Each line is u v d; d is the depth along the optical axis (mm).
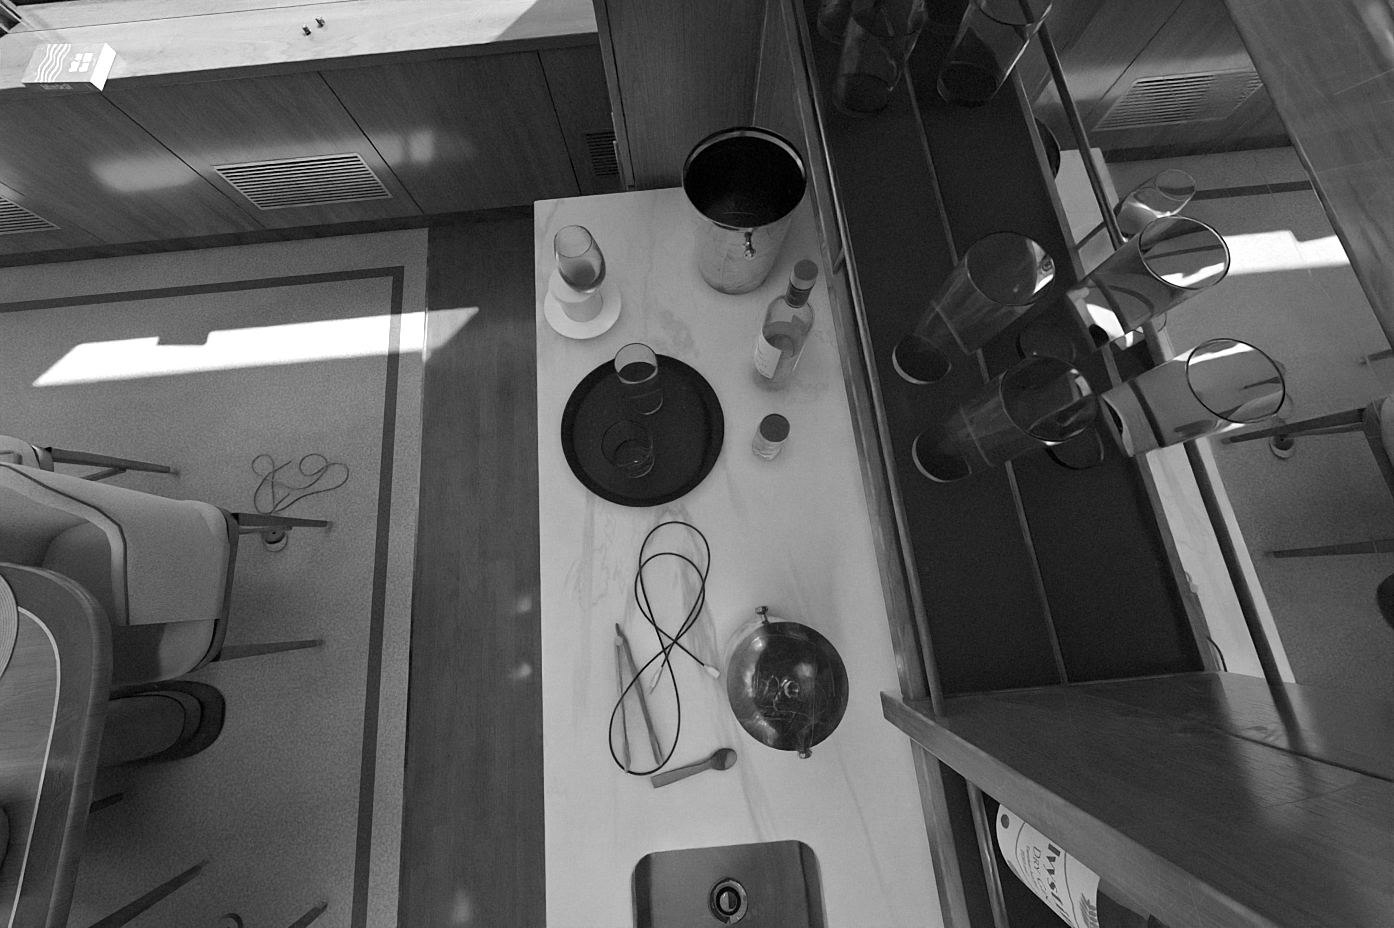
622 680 752
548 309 882
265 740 1595
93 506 1056
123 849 1529
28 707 926
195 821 1543
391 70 1425
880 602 771
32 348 1970
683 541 802
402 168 1744
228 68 1372
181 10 1426
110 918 1259
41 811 882
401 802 1542
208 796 1560
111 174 1666
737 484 822
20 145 1541
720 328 894
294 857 1512
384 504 1777
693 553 796
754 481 823
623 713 734
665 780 713
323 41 1382
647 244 941
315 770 1570
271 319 1975
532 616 1669
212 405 1889
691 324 897
